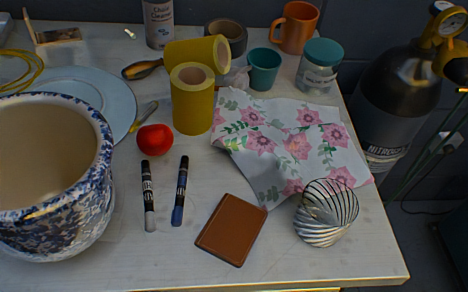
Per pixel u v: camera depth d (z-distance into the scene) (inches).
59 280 21.35
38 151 22.37
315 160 27.88
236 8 36.85
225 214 24.23
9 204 22.20
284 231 24.41
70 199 16.20
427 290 59.77
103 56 33.59
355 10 38.09
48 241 17.90
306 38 34.69
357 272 23.13
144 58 33.92
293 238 24.16
